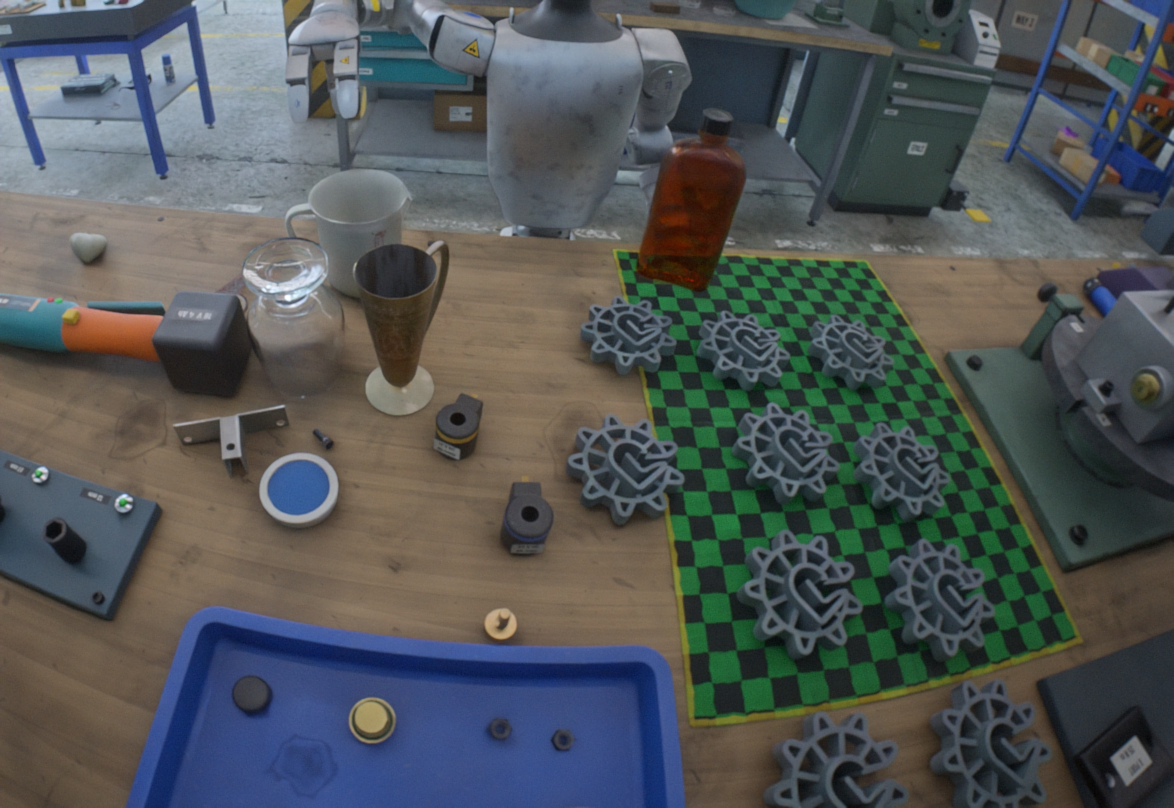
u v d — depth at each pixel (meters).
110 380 0.513
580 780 0.227
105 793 0.213
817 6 1.889
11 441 0.439
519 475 0.429
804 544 0.321
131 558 0.349
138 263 0.674
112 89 2.800
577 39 0.682
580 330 0.546
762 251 0.660
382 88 2.900
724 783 0.210
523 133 0.731
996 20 3.356
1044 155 2.261
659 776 0.209
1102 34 3.061
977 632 0.223
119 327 0.505
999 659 0.212
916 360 0.474
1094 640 0.188
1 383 0.497
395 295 0.485
